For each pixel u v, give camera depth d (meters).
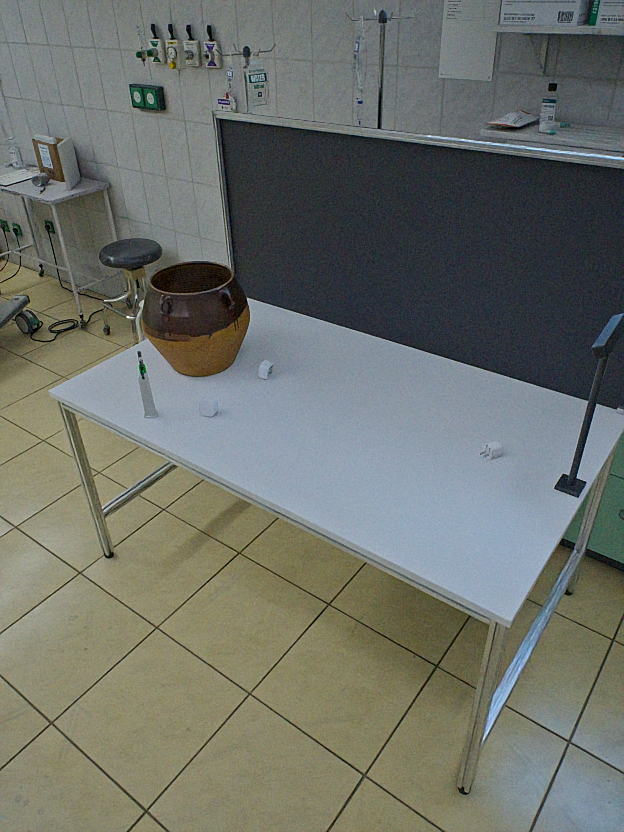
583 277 1.756
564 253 1.755
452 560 1.429
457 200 1.865
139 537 2.568
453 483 1.638
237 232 2.447
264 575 2.391
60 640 2.184
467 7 2.246
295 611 2.254
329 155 2.047
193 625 2.218
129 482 2.845
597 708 1.933
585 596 2.271
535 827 1.674
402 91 2.531
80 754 1.864
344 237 2.164
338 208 2.123
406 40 2.428
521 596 1.343
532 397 1.946
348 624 2.203
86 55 3.477
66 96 3.733
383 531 1.507
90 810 1.739
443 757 1.828
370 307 2.240
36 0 3.505
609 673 2.026
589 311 1.791
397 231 2.032
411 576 1.413
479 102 2.378
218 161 2.314
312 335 2.310
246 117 2.143
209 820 1.710
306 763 1.825
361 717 1.931
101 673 2.077
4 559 2.493
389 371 2.093
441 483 1.639
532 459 1.707
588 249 1.713
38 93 3.871
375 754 1.840
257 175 2.258
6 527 2.637
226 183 2.362
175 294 1.906
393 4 2.394
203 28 2.947
